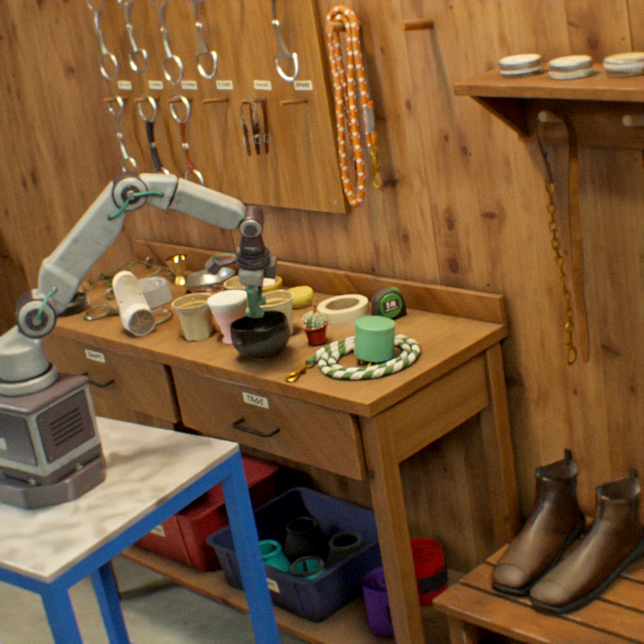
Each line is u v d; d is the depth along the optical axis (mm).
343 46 2748
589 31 2295
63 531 2359
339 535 3101
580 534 2618
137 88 3290
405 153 2730
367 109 2692
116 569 3741
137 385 2981
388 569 2574
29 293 2460
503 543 2828
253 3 2872
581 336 2437
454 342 2616
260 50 2910
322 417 2526
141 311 2942
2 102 3839
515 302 2655
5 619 3555
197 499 3598
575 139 2321
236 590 3113
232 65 2996
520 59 2292
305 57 2814
